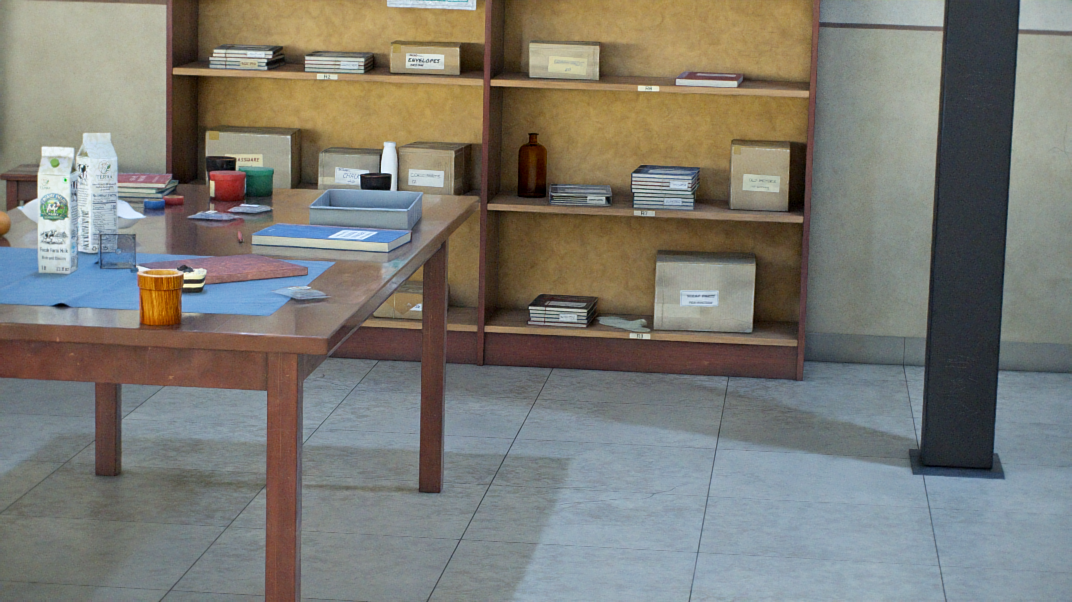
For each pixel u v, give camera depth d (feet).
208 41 29.829
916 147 29.200
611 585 20.082
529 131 29.599
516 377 28.258
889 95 29.137
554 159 29.621
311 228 19.934
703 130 29.382
